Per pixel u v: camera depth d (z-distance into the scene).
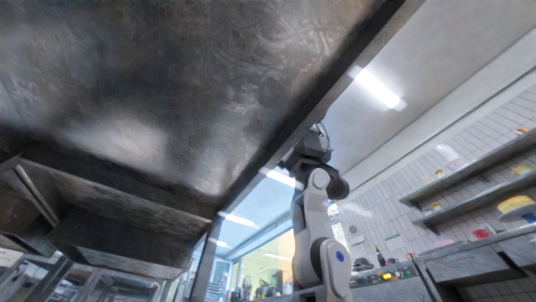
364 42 0.235
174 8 0.245
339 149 2.922
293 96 0.338
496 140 1.576
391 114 2.426
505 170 1.443
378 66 1.995
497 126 1.607
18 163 0.420
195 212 0.587
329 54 0.283
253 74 0.312
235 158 0.460
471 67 1.922
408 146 2.400
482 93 1.826
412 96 2.223
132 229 0.791
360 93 2.240
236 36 0.270
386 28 0.210
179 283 5.311
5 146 0.386
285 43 0.275
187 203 0.593
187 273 5.615
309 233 0.533
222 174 0.507
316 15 0.247
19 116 0.387
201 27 0.262
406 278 1.312
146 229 0.824
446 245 1.223
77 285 2.772
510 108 1.565
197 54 0.290
